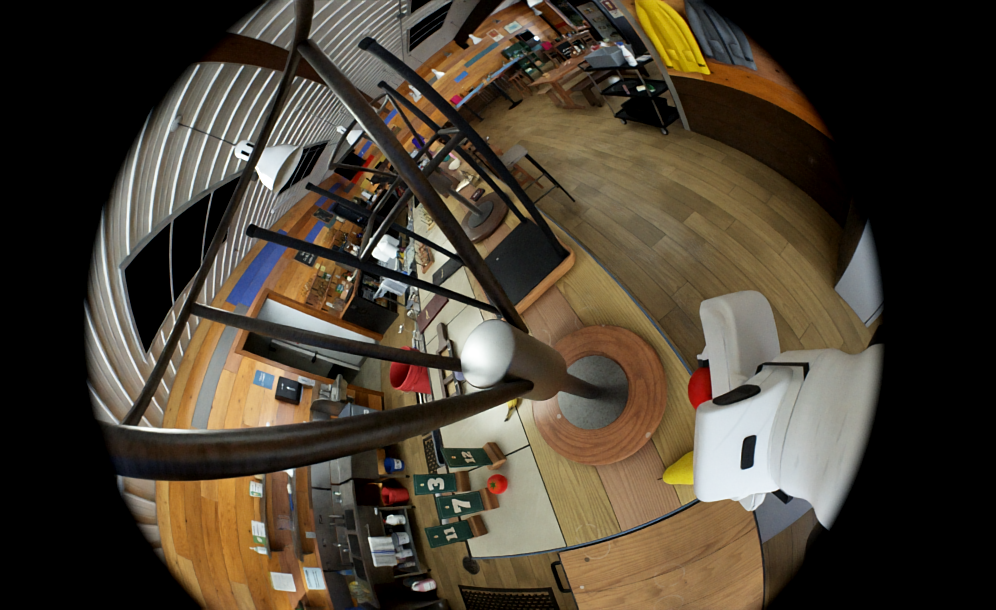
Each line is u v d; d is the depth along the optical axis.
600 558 0.339
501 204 1.043
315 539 1.495
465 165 1.761
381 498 2.446
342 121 3.532
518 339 0.258
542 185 2.662
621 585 0.265
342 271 4.633
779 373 0.065
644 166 1.683
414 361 0.285
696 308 1.162
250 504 1.218
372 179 2.619
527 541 0.473
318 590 1.015
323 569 1.268
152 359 0.670
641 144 1.751
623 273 1.620
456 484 0.662
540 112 3.594
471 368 0.281
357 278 3.878
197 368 1.474
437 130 0.576
